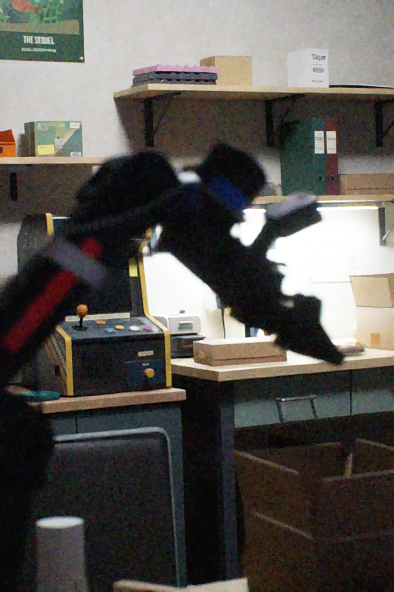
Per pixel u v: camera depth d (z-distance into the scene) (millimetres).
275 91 4319
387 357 4074
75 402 3749
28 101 4213
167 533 2501
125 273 4054
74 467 2434
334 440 4759
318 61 4459
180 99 4451
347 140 4751
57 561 1765
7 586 1198
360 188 4530
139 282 4068
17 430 1181
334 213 4734
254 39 4572
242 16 4548
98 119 4321
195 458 4511
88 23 4297
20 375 4225
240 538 4105
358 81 4765
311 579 1786
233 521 3883
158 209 1238
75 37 4276
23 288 1200
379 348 4289
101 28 4318
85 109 4300
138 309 4053
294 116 4650
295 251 4666
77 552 1776
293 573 1836
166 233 1290
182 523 3922
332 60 4714
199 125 4486
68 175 4280
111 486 2458
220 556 3899
